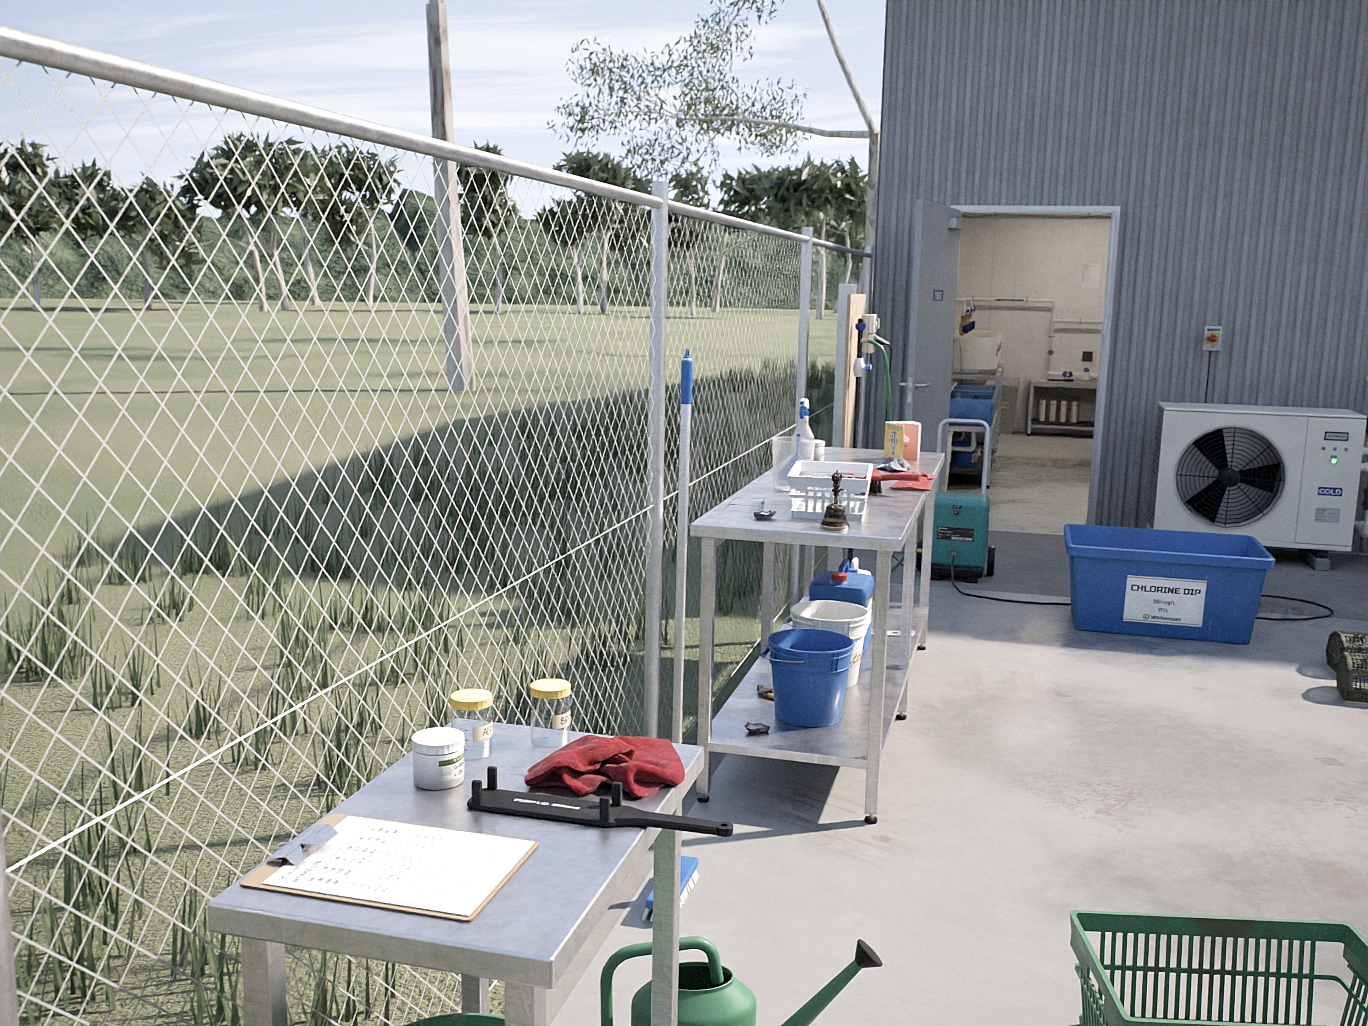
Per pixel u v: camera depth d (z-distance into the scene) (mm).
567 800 1818
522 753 2021
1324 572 7322
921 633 5547
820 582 4760
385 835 1700
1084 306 14099
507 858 1639
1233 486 7408
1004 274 14261
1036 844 3620
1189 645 5725
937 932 3111
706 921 3141
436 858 1635
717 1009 2375
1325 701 4966
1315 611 6399
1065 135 7949
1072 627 5994
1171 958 3011
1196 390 8028
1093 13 7809
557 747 2050
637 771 1869
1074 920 2677
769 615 4709
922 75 8130
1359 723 4716
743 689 4331
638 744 2046
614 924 3117
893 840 3627
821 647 4151
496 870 1605
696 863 3337
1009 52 7959
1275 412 7308
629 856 1679
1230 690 5080
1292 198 7688
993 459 11022
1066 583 6906
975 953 3016
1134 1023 2311
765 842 3596
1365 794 4038
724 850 3540
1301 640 5849
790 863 3468
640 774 1874
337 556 6807
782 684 3972
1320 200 7662
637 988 2835
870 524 3740
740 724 3983
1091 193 7973
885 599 3605
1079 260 14030
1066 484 10517
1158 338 8030
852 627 4301
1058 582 6926
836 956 2989
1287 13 7518
